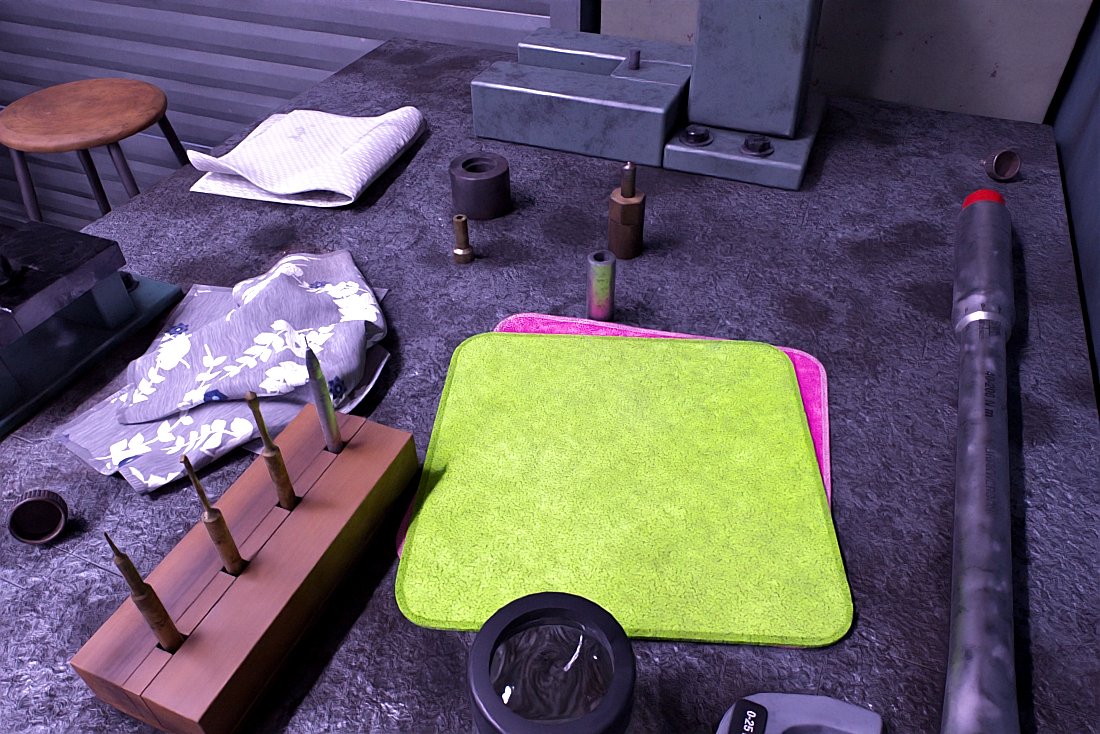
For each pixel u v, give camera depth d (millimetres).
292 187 600
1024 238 556
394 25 1471
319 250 555
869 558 356
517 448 403
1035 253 541
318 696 310
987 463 363
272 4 1544
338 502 345
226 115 1774
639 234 532
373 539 364
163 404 423
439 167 648
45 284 425
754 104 620
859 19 742
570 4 1302
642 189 616
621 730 260
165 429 418
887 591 343
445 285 521
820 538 359
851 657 320
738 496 378
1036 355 460
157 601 278
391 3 1452
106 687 291
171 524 375
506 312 498
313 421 383
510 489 383
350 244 560
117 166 1425
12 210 2309
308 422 383
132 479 381
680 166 631
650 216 585
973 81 738
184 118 1831
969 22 710
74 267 437
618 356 457
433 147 676
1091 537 363
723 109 631
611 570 347
